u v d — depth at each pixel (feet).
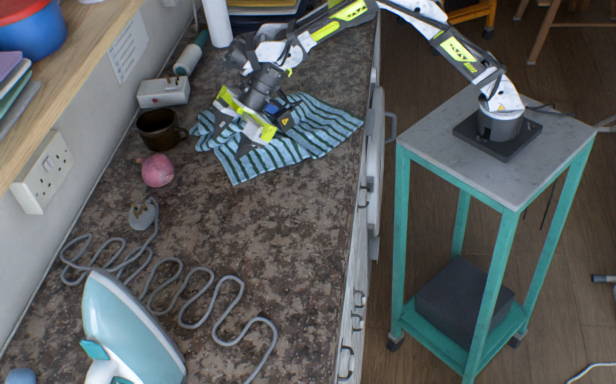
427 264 7.002
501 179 3.658
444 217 7.518
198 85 4.930
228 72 5.034
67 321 3.295
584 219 7.283
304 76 4.883
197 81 4.976
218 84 4.913
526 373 5.887
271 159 4.133
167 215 3.841
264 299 3.291
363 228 5.030
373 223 6.060
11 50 2.466
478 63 3.436
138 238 3.715
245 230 3.684
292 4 5.274
